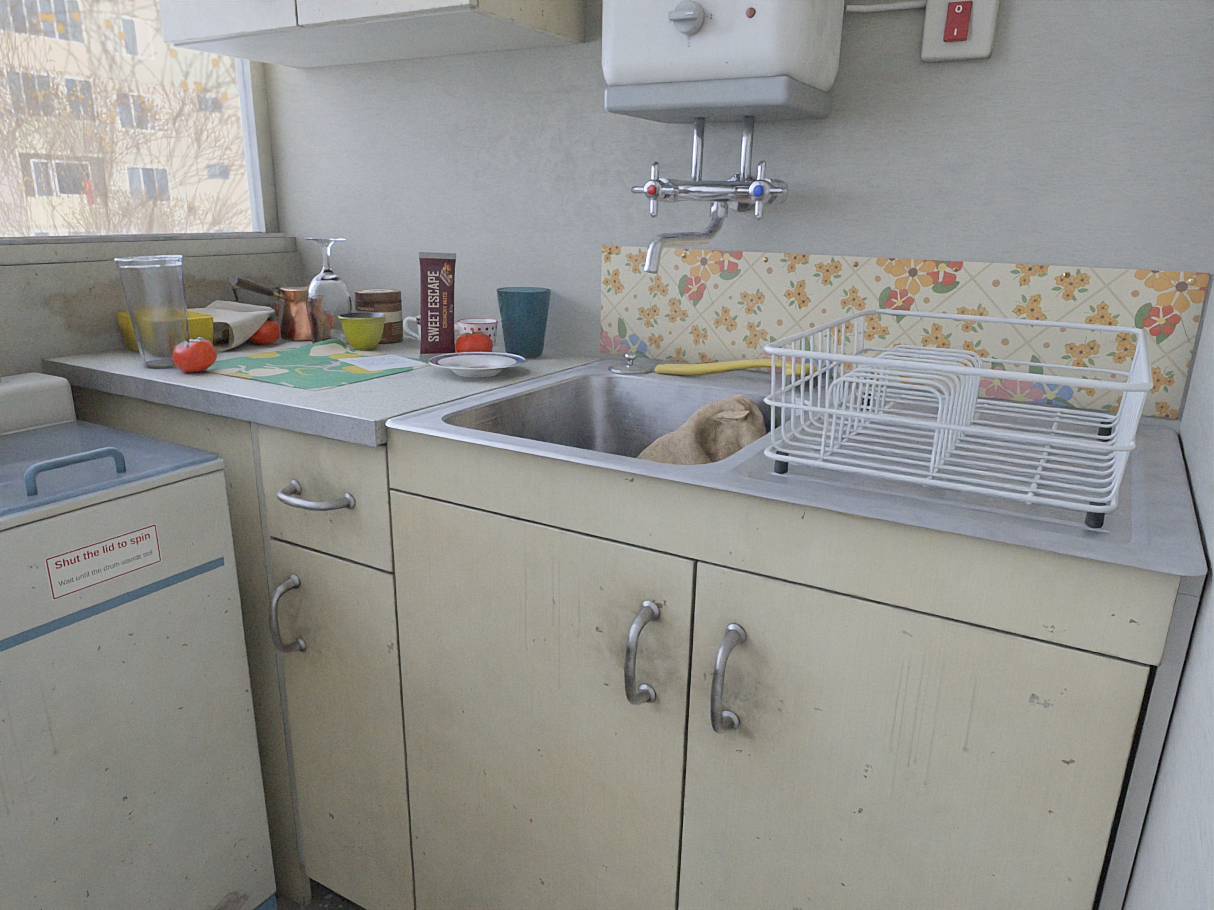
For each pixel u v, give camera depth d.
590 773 0.969
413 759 1.124
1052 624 0.675
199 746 1.139
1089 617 0.660
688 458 1.113
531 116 1.358
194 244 1.507
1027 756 0.712
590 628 0.915
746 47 0.979
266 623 1.244
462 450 0.944
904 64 1.072
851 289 1.171
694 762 0.890
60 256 1.319
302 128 1.609
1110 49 0.963
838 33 1.056
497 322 1.405
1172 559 0.630
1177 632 0.647
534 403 1.176
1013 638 0.693
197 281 1.515
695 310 1.296
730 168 1.217
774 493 0.756
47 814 0.974
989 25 0.996
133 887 1.087
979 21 1.000
